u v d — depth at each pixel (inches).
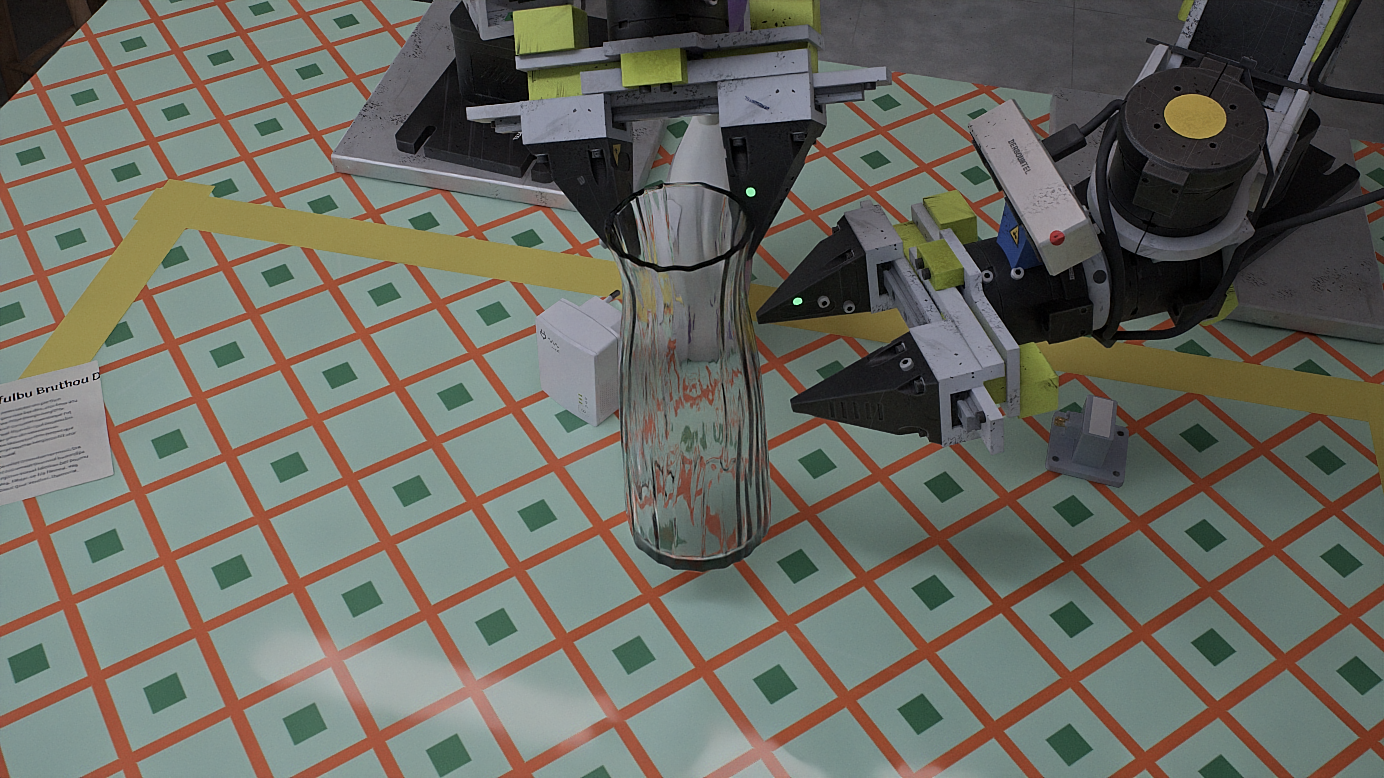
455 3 43.43
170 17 43.50
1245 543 30.07
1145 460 31.69
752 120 22.55
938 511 30.42
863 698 27.03
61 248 35.59
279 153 38.73
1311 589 29.26
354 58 42.22
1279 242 36.41
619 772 25.74
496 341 33.72
